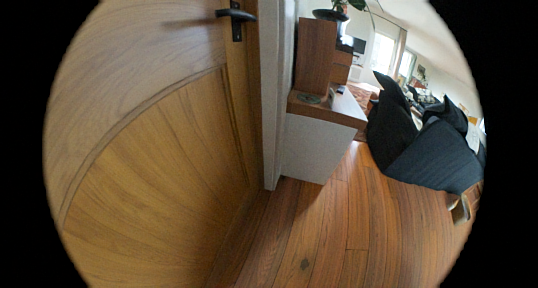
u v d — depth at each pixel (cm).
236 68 27.3
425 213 47.3
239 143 41.6
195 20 11.5
